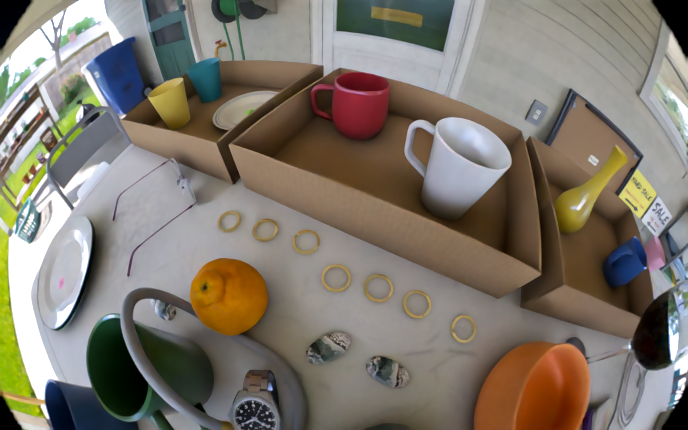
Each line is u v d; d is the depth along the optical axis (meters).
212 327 0.159
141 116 0.355
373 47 1.175
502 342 0.193
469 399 0.162
